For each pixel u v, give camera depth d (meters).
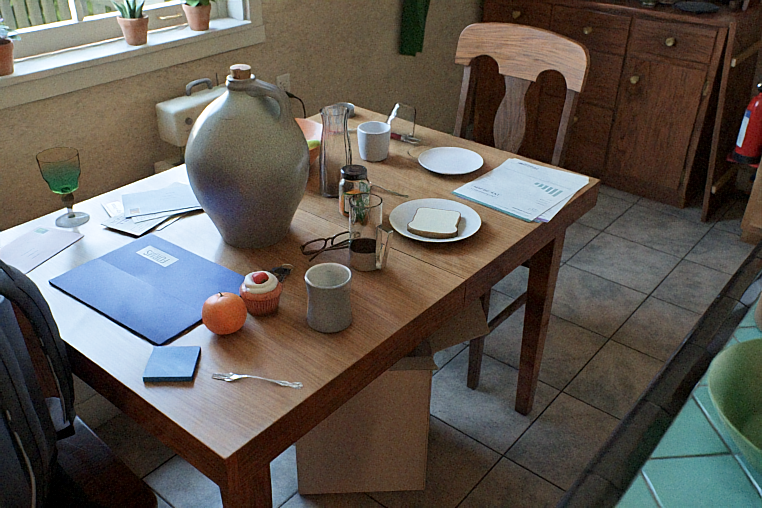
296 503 1.871
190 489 1.906
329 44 2.896
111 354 1.201
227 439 1.041
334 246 1.466
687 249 3.010
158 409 1.092
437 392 2.238
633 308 2.640
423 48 3.395
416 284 1.393
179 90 2.414
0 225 2.096
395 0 3.122
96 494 1.323
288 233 1.557
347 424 1.778
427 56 3.441
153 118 2.372
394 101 3.357
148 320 1.273
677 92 3.095
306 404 1.122
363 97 3.172
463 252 1.499
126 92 2.265
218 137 1.354
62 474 1.350
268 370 1.171
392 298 1.351
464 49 2.271
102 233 1.546
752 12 2.965
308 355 1.205
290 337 1.246
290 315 1.301
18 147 2.060
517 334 2.496
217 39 2.445
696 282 2.795
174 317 1.281
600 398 2.226
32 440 1.041
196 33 2.369
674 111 3.134
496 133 2.302
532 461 2.004
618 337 2.490
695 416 0.860
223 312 1.210
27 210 2.143
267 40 2.638
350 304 1.270
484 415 2.154
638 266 2.889
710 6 3.013
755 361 0.855
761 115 2.828
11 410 0.992
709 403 0.880
